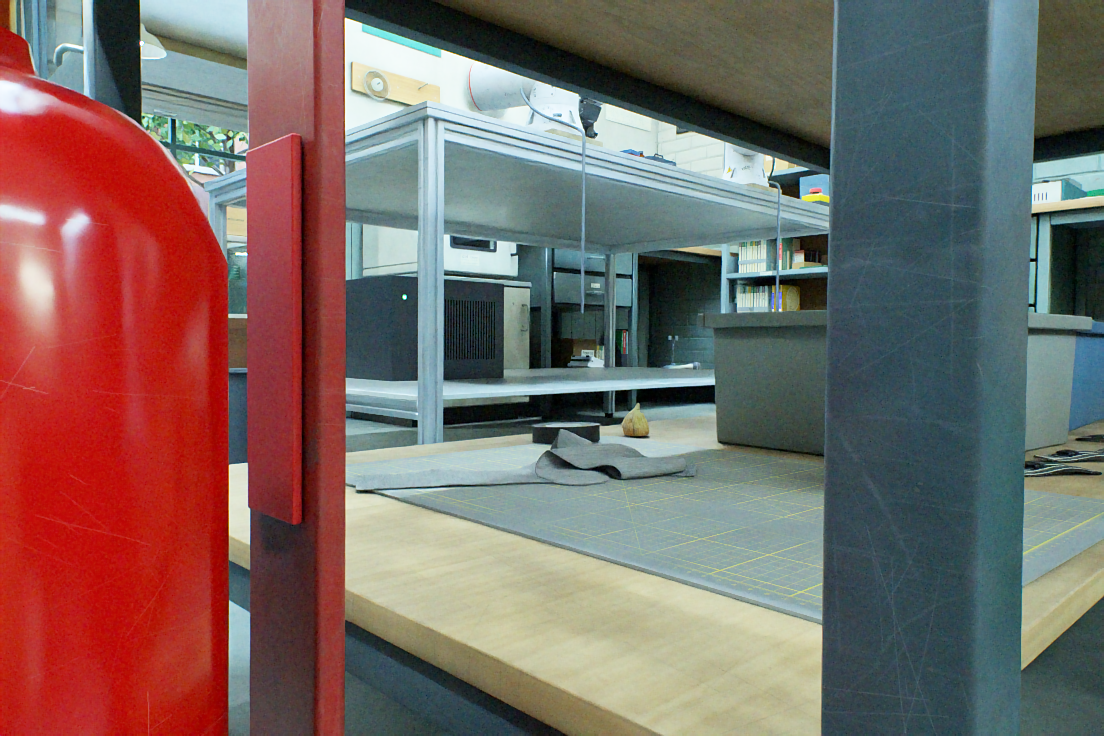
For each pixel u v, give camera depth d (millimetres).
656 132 4832
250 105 311
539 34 1096
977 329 190
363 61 3418
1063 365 1030
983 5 188
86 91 751
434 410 1551
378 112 3476
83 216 190
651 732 266
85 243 188
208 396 229
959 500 192
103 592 194
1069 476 793
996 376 197
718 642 343
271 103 298
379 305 2124
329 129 275
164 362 208
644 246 3370
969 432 191
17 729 180
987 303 191
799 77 1266
